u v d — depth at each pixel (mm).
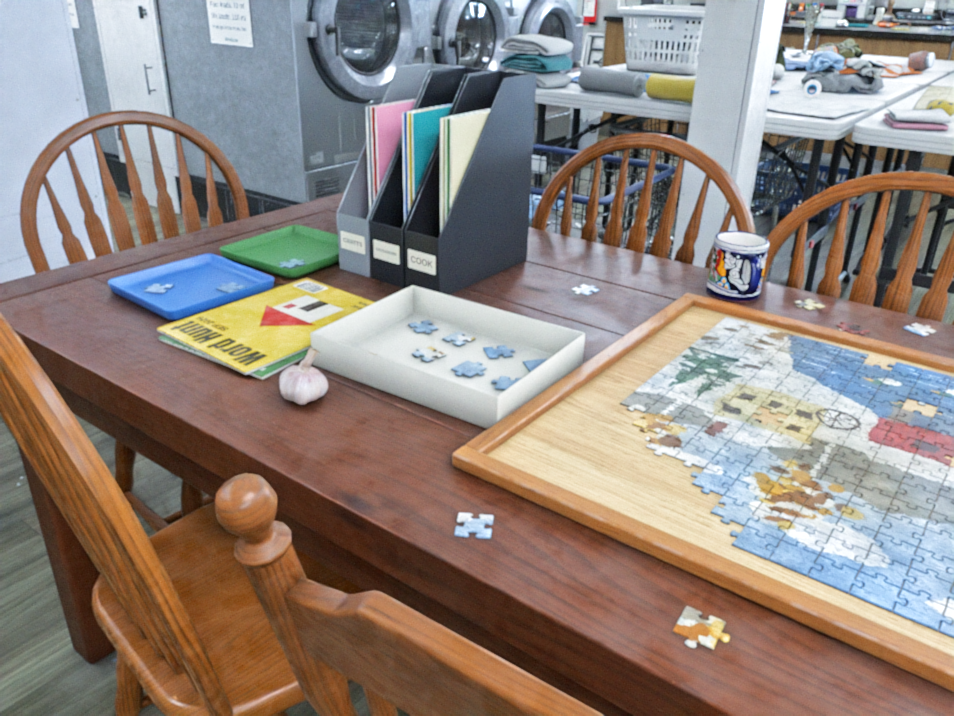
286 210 1705
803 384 1006
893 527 748
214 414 928
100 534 813
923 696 583
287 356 1053
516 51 2885
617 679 624
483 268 1338
